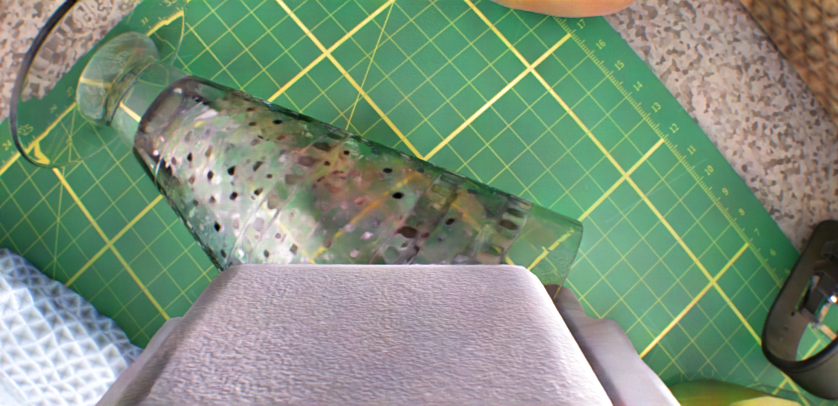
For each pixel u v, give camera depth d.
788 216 0.230
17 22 0.225
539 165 0.224
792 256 0.225
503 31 0.228
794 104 0.235
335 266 0.062
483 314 0.050
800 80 0.236
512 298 0.054
